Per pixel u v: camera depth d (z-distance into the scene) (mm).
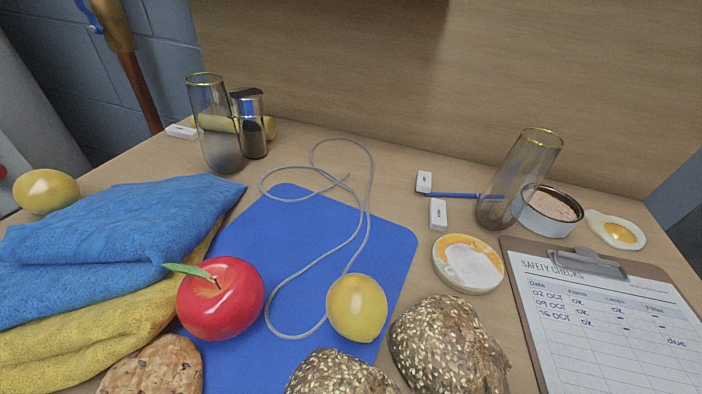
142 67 675
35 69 795
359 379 219
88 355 222
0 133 536
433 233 401
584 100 435
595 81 416
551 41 402
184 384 220
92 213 297
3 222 350
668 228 537
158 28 596
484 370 234
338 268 337
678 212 513
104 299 249
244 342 266
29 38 726
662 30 361
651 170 469
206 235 322
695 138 422
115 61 689
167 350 234
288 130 588
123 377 216
